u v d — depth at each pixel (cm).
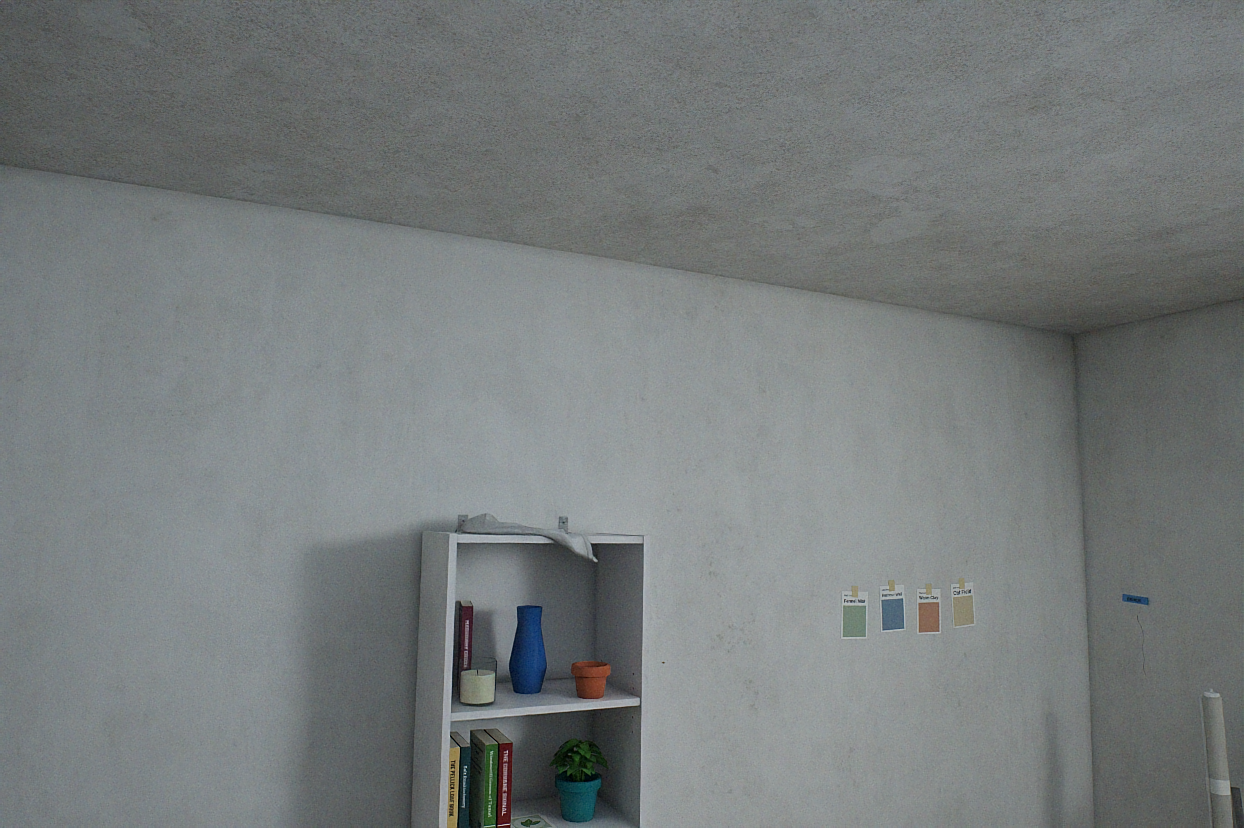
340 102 140.2
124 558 168.5
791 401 243.9
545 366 212.3
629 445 220.1
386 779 185.6
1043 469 287.0
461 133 151.3
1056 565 284.9
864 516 251.1
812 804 232.7
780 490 239.0
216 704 172.8
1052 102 135.5
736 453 234.0
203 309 179.7
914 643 254.3
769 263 225.2
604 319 220.8
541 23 116.9
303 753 178.9
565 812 182.6
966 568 266.7
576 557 208.2
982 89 132.2
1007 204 179.8
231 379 180.7
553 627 203.7
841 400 251.9
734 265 227.5
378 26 118.0
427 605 183.0
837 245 209.3
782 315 245.8
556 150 157.9
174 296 177.5
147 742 166.7
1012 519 277.9
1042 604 280.0
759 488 236.0
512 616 199.6
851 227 196.3
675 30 118.1
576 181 172.4
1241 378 247.4
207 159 163.5
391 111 143.3
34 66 128.7
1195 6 108.7
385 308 196.6
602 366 219.1
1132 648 272.9
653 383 225.1
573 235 205.6
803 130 147.9
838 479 248.3
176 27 118.3
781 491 239.1
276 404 184.1
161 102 140.4
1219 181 164.4
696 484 227.5
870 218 190.2
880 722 245.7
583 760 183.1
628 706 187.7
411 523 194.0
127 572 168.5
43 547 162.7
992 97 134.6
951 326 275.0
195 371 177.8
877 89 133.1
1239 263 215.4
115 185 174.8
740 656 227.7
